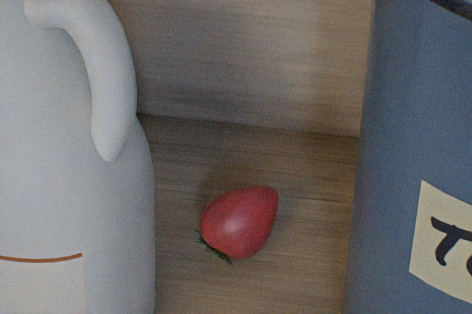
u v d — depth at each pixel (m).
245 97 0.499
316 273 0.437
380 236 0.360
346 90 0.490
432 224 0.338
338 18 0.473
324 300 0.426
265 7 0.475
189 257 0.442
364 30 0.474
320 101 0.495
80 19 0.331
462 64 0.308
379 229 0.360
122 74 0.340
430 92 0.320
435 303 0.350
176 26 0.485
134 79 0.347
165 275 0.434
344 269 0.439
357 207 0.377
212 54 0.490
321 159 0.491
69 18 0.331
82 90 0.350
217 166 0.486
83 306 0.362
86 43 0.334
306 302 0.425
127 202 0.364
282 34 0.480
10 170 0.341
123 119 0.347
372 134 0.354
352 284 0.388
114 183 0.357
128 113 0.348
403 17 0.321
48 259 0.349
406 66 0.325
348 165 0.488
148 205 0.379
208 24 0.483
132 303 0.384
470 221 0.328
